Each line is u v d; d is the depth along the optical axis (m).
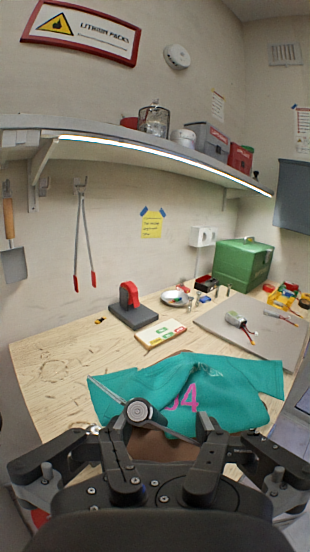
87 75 0.289
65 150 0.293
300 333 0.515
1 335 0.405
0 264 0.360
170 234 0.717
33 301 0.450
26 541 0.237
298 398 1.019
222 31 0.401
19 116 0.141
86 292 0.559
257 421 0.272
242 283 0.765
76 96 0.308
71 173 0.401
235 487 0.052
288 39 0.339
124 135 0.249
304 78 0.447
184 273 0.863
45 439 0.230
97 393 0.325
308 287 0.842
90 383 0.344
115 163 0.467
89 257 0.494
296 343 0.472
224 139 0.480
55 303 0.498
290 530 0.135
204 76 0.501
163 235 0.695
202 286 0.758
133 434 0.264
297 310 0.676
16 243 0.373
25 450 0.540
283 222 0.723
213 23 0.350
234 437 0.101
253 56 0.540
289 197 0.668
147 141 0.280
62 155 0.327
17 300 0.417
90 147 0.292
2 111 0.219
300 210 0.652
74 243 0.480
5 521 0.253
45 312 0.484
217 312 0.608
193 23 0.317
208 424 0.116
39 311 0.470
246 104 0.736
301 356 0.441
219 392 0.305
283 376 0.383
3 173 0.291
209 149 0.457
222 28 0.389
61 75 0.252
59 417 0.273
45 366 0.371
